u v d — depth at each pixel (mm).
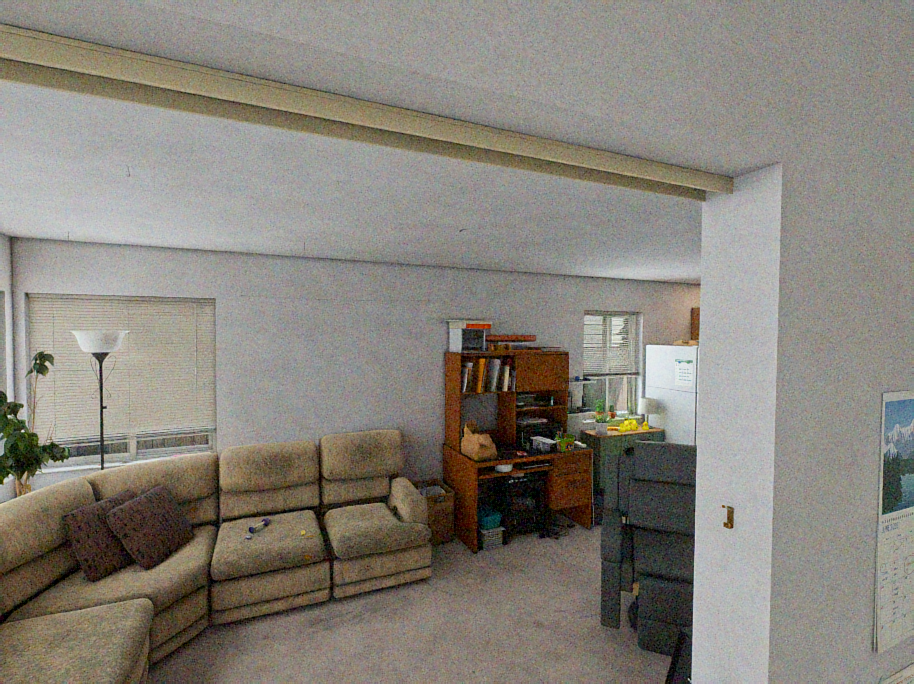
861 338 697
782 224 613
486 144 507
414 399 4174
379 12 388
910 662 789
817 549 668
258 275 3618
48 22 341
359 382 3967
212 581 2779
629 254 3528
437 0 408
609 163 577
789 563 642
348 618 2832
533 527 3899
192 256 3432
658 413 5097
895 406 741
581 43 472
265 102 416
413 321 4148
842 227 669
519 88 444
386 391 4066
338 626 2754
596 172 625
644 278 5075
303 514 3358
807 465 652
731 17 561
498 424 4484
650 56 510
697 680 733
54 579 2397
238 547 2835
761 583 637
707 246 712
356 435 3692
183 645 2579
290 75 410
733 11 562
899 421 748
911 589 776
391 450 3724
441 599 3039
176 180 1852
